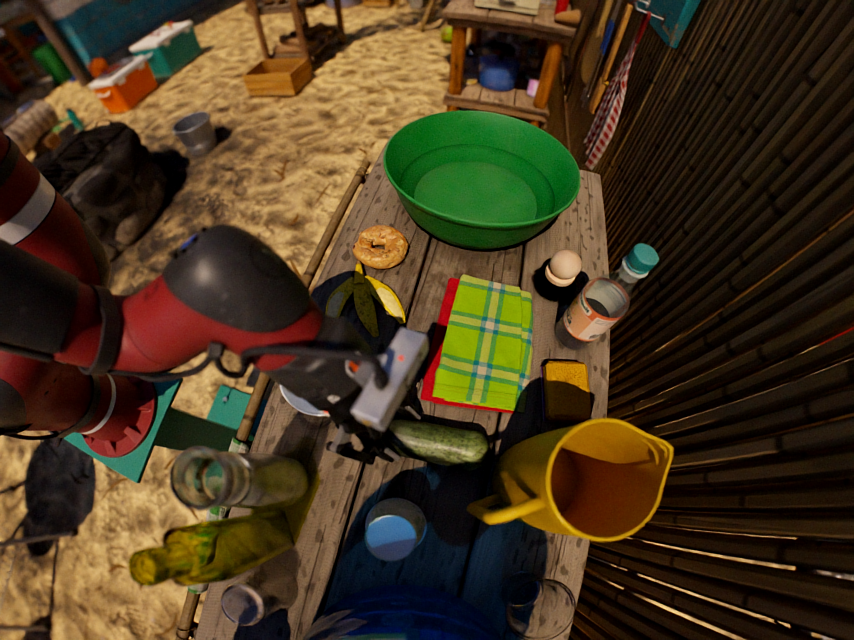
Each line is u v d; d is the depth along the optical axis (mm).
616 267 737
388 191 702
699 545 287
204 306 245
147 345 266
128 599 912
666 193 544
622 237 714
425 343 312
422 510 448
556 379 494
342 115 2112
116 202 1432
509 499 374
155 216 1724
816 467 188
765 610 177
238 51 2803
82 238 357
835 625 122
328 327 311
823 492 173
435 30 2896
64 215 322
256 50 2778
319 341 301
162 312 253
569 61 1149
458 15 1195
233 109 2221
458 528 436
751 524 231
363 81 2337
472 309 567
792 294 255
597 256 635
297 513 441
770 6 247
